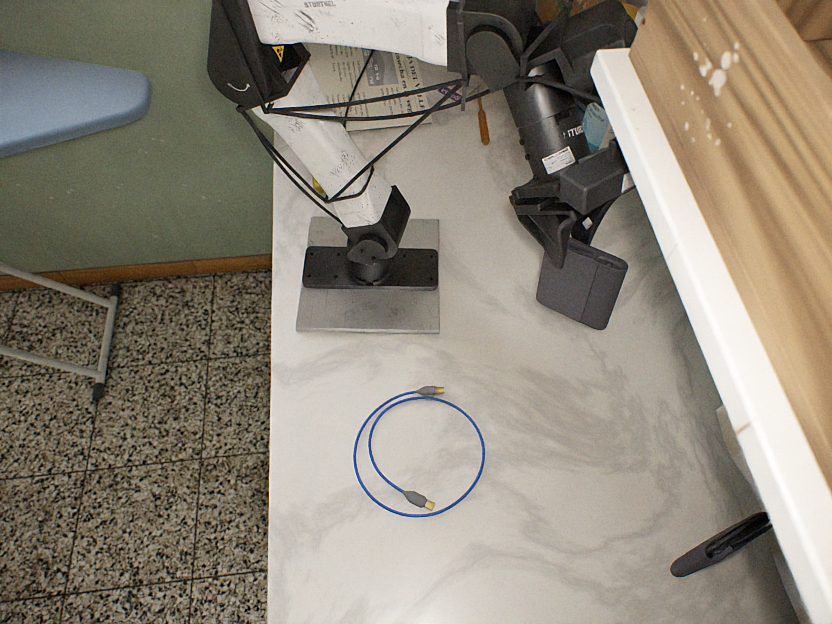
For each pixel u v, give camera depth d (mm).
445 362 820
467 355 826
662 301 879
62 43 1211
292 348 825
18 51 1215
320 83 1105
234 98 597
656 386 808
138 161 1505
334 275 865
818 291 265
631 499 729
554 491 732
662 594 675
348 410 780
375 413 779
